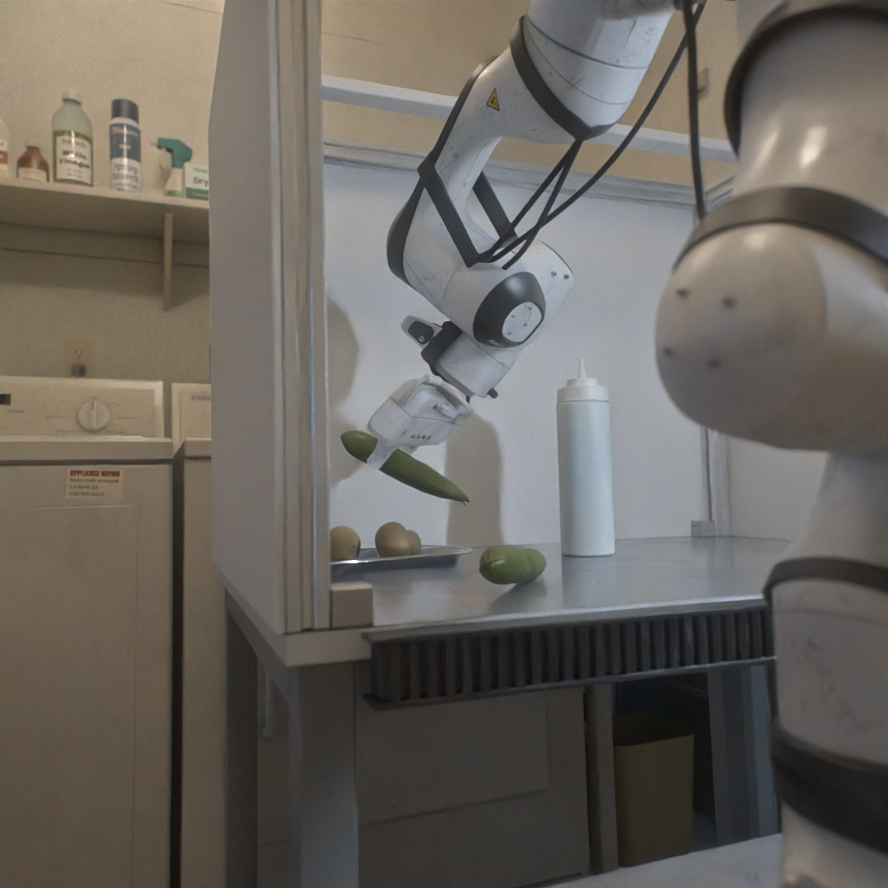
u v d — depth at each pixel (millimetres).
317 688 512
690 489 1340
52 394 1661
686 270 351
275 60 520
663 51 2006
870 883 340
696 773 1885
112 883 1111
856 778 347
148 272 1968
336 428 1129
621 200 1323
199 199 1820
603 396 1010
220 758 1168
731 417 338
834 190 336
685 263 356
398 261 826
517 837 1332
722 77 1802
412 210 803
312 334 516
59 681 1102
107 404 1693
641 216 1341
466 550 919
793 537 1200
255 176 590
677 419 1340
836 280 309
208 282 2020
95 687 1117
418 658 496
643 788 1488
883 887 335
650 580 732
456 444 1193
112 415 1690
